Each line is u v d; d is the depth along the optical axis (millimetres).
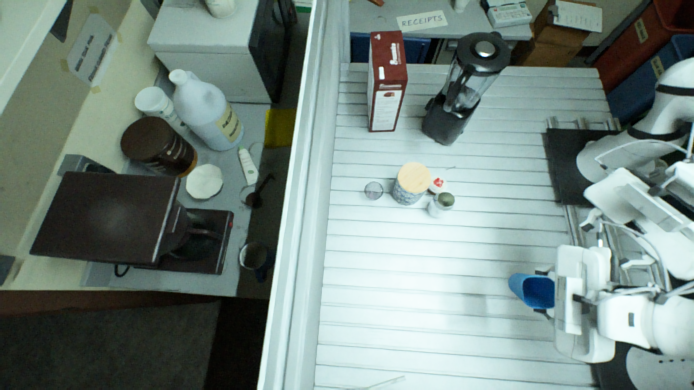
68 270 759
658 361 702
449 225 949
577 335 493
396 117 987
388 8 1438
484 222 943
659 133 729
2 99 416
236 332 1622
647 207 451
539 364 798
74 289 778
